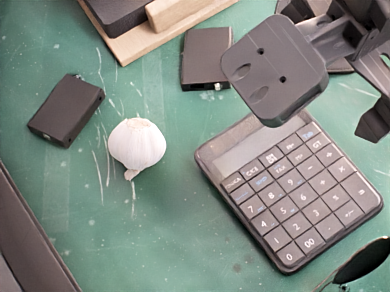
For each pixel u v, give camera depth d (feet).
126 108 2.939
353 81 2.898
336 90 2.886
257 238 2.575
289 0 3.096
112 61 3.055
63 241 2.689
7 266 1.418
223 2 3.107
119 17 3.024
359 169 2.717
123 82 3.000
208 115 2.887
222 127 2.856
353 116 2.824
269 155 2.704
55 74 3.053
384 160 2.724
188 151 2.820
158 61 3.032
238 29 3.071
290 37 1.685
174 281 2.578
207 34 3.018
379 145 2.755
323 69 1.665
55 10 3.219
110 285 2.591
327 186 2.632
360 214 2.574
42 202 2.774
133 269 2.612
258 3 3.126
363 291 2.497
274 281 2.545
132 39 3.060
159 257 2.626
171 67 3.012
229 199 2.647
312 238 2.548
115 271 2.615
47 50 3.117
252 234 2.587
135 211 2.721
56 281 1.394
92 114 2.936
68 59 3.083
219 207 2.697
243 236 2.635
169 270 2.599
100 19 3.032
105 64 3.052
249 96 1.675
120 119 2.917
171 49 3.055
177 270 2.596
